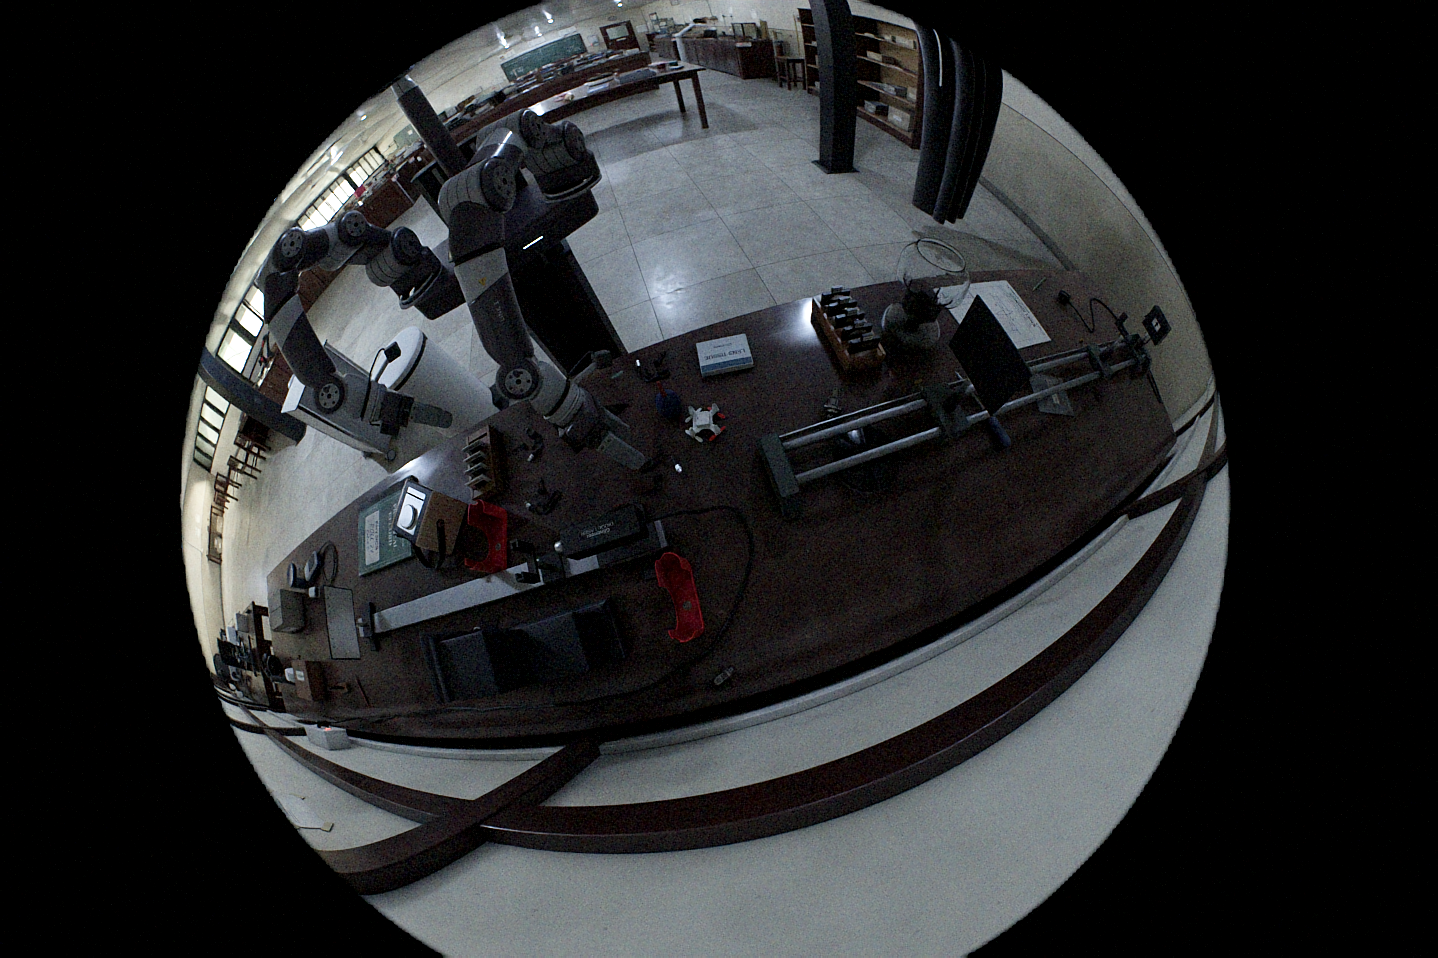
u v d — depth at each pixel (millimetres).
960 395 492
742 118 2546
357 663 683
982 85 432
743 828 204
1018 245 1691
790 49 2415
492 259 345
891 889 99
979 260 1685
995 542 551
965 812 134
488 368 1958
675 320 1815
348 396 372
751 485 646
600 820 242
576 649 503
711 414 672
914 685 404
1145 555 225
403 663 661
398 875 93
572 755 453
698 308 1815
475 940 58
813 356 692
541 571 626
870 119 2304
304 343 274
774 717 490
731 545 626
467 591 648
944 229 1785
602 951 83
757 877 152
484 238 321
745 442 667
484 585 645
